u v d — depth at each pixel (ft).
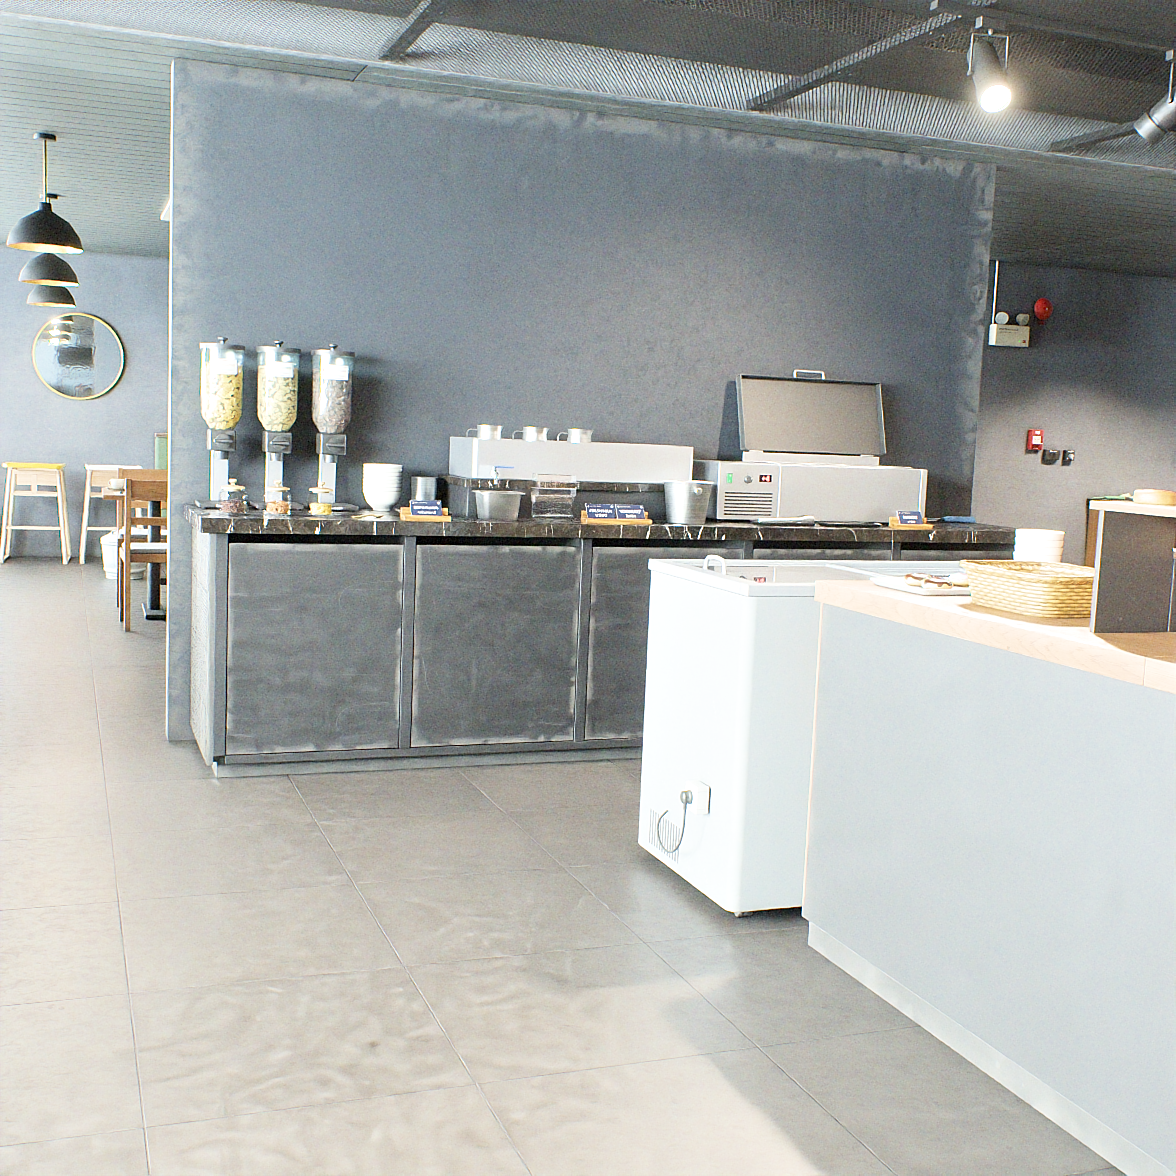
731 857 11.600
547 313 18.444
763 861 11.656
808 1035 9.620
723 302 19.318
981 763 9.204
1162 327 33.096
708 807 11.980
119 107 19.265
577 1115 8.361
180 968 10.308
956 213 20.458
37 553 37.770
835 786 10.943
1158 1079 7.718
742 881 11.608
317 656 15.775
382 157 17.444
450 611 16.263
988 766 9.135
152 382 38.280
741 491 18.091
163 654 23.509
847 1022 9.862
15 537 37.527
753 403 19.396
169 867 12.574
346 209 17.365
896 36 14.267
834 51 15.535
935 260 20.429
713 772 11.888
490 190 17.976
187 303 16.837
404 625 16.078
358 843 13.524
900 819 10.094
